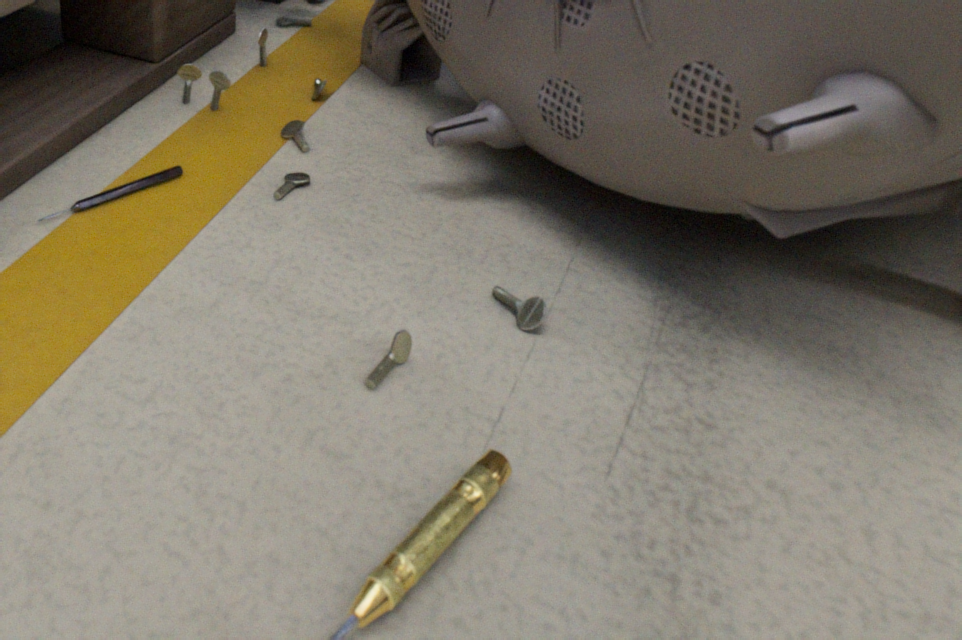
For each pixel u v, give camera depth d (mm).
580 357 433
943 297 473
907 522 349
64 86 667
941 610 317
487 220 541
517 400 408
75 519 352
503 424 395
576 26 468
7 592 324
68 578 329
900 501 358
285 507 357
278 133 642
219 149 621
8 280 489
